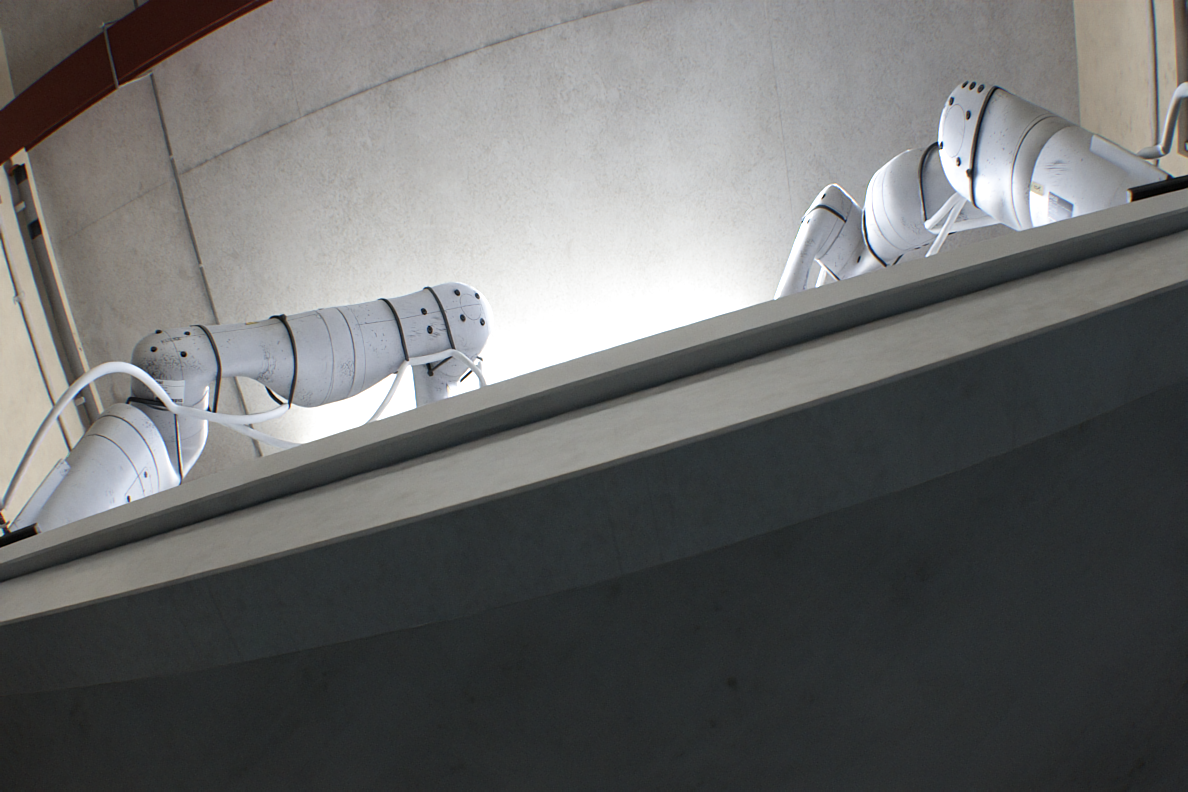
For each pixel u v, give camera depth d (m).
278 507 0.369
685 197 2.095
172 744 0.454
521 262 2.158
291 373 0.801
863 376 0.313
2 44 1.784
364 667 0.421
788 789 0.467
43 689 0.377
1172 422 0.372
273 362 0.781
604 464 0.319
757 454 0.318
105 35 1.650
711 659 0.421
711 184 2.081
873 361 0.319
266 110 1.966
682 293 2.199
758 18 1.908
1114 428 0.372
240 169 2.025
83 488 0.528
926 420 0.313
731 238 2.139
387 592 0.342
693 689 0.429
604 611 0.407
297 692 0.430
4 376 1.785
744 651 0.420
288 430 2.341
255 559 0.336
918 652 0.426
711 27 1.919
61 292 2.114
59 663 0.367
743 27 1.918
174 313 2.181
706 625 0.412
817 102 1.992
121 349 2.220
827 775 0.464
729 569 0.398
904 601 0.411
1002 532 0.396
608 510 0.326
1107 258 0.327
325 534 0.336
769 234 2.135
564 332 2.238
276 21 1.873
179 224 2.075
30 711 0.453
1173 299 0.291
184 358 0.695
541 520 0.328
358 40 1.909
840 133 2.024
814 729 0.446
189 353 0.703
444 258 2.148
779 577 0.401
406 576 0.338
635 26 1.919
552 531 0.330
